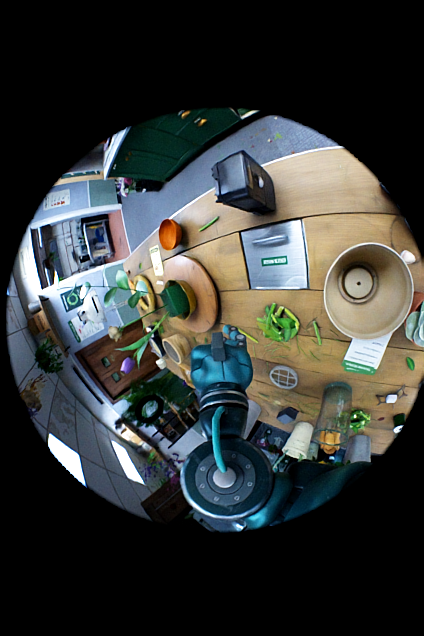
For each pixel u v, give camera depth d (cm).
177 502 87.0
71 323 196.6
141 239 231.4
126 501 74.2
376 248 12.3
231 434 9.7
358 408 29.1
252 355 51.5
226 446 8.7
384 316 15.6
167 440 369.6
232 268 40.9
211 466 7.3
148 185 128.6
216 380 16.1
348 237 18.8
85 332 221.3
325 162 13.0
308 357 36.8
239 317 47.6
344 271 22.2
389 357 19.7
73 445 89.2
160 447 343.9
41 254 245.9
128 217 232.0
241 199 18.0
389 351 19.5
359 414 27.4
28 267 107.9
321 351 33.3
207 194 33.2
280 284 34.0
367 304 20.1
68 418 123.3
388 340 19.1
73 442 94.0
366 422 25.5
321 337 32.3
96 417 225.6
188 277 49.6
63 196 119.6
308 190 19.0
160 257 61.5
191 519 63.6
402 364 16.9
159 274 68.1
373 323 17.5
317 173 15.6
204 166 98.6
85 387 215.8
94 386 232.8
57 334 169.8
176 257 48.9
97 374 245.9
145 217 195.1
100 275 234.9
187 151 81.8
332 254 22.7
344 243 20.0
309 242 24.8
